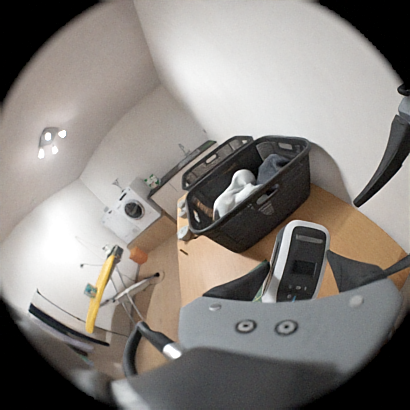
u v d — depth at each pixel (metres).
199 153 2.102
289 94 0.319
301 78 0.216
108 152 2.202
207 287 0.531
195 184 0.800
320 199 0.462
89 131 1.342
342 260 0.055
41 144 0.492
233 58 0.346
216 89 0.722
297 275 0.101
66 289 0.809
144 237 2.505
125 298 1.212
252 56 0.273
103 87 0.804
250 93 0.504
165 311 1.316
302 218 0.477
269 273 0.134
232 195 0.591
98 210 2.404
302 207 0.510
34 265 0.486
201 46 0.368
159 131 2.295
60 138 0.790
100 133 1.727
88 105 0.852
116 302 1.091
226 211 0.559
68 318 0.454
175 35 0.339
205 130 2.138
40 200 0.952
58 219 1.295
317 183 0.539
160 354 0.769
